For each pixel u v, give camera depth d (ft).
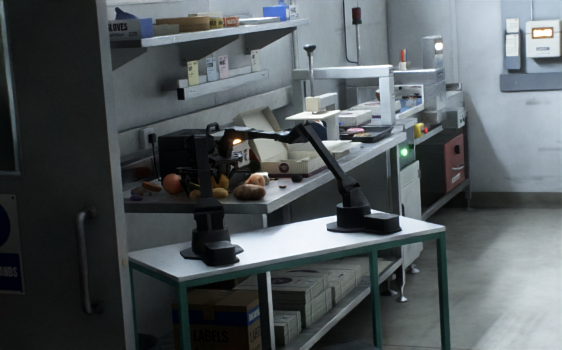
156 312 16.883
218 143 14.661
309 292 16.287
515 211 27.432
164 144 15.401
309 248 12.801
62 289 9.517
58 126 9.265
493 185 28.019
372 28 27.116
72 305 9.502
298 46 22.450
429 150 25.390
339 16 24.830
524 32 27.115
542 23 26.509
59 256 9.474
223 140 14.606
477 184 28.151
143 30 14.434
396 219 13.386
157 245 16.914
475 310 19.395
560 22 26.531
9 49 9.321
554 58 26.977
